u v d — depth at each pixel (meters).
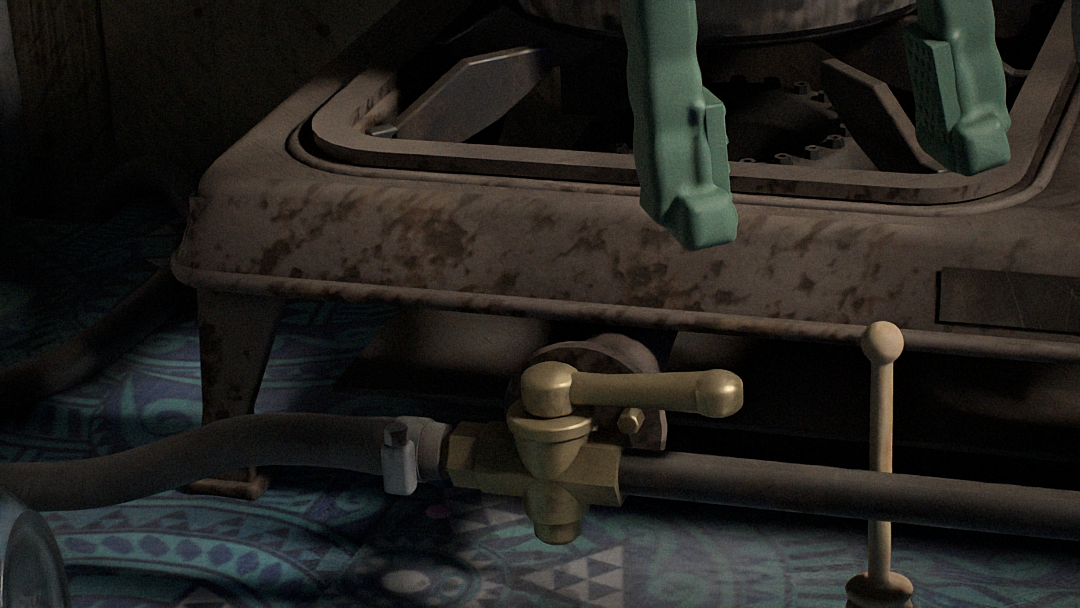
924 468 0.994
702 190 0.789
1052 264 0.877
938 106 0.805
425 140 0.982
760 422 0.957
